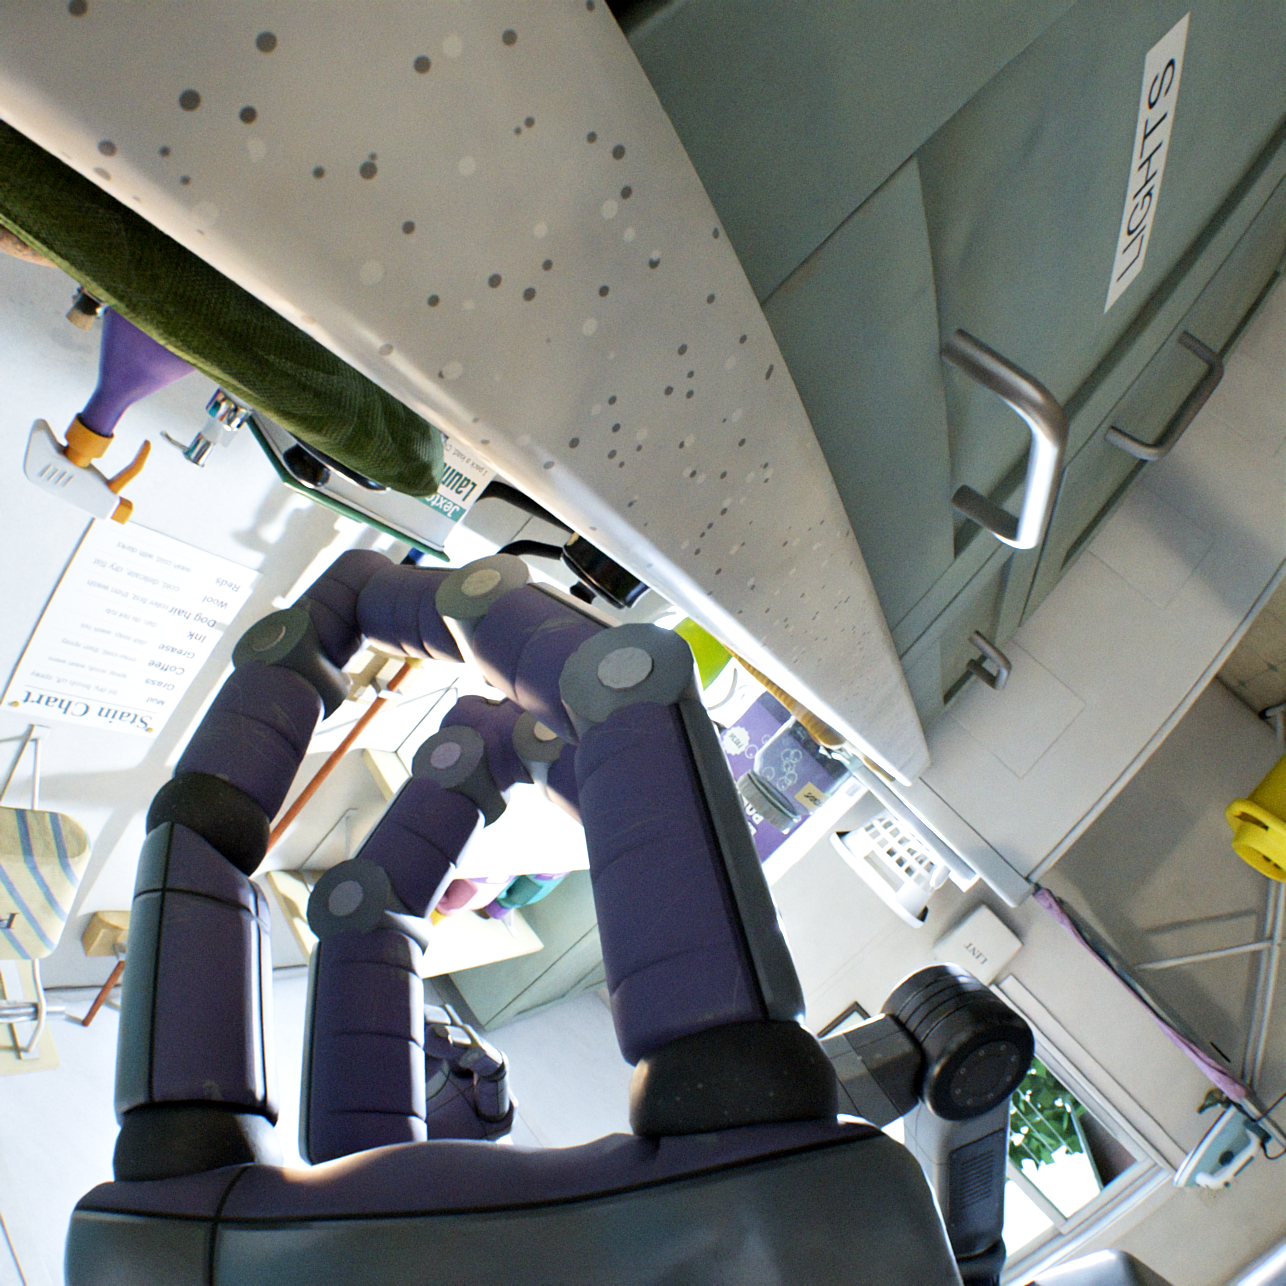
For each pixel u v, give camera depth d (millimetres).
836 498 126
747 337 79
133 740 766
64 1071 853
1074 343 253
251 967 89
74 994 957
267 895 1180
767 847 943
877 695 263
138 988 78
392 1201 53
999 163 138
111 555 605
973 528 309
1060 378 269
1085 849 1795
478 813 158
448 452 537
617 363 70
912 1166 55
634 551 96
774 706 1026
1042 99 130
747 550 115
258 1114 75
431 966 1250
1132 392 351
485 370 60
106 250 58
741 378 84
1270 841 1120
